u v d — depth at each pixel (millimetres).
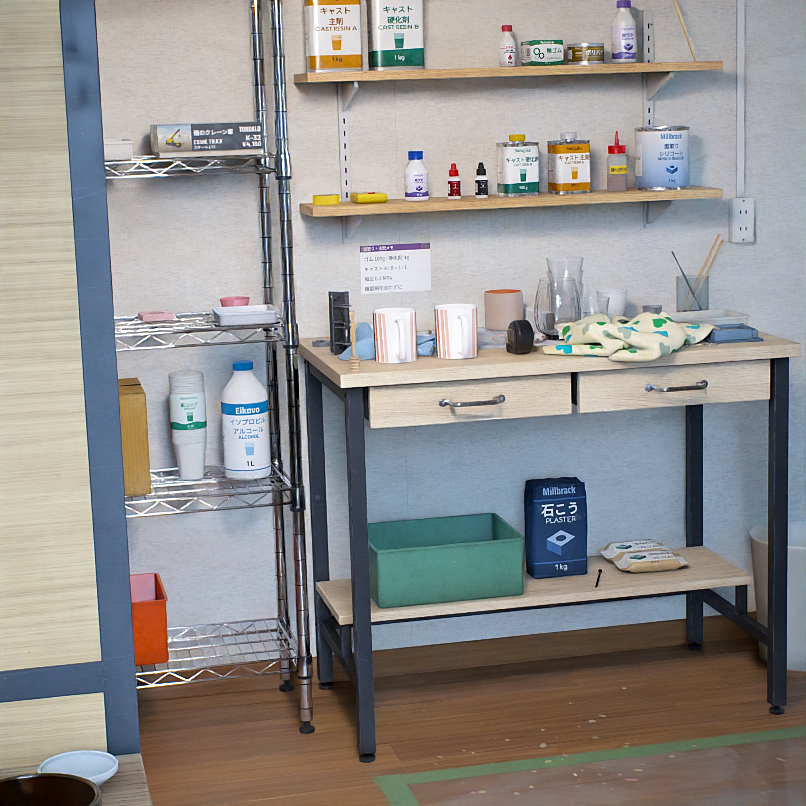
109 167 3511
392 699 3672
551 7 3662
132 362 3586
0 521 1336
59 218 1308
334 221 3632
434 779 3240
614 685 3715
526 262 3741
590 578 3657
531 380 3275
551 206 3733
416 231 3675
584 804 3108
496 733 3461
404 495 3765
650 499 3896
